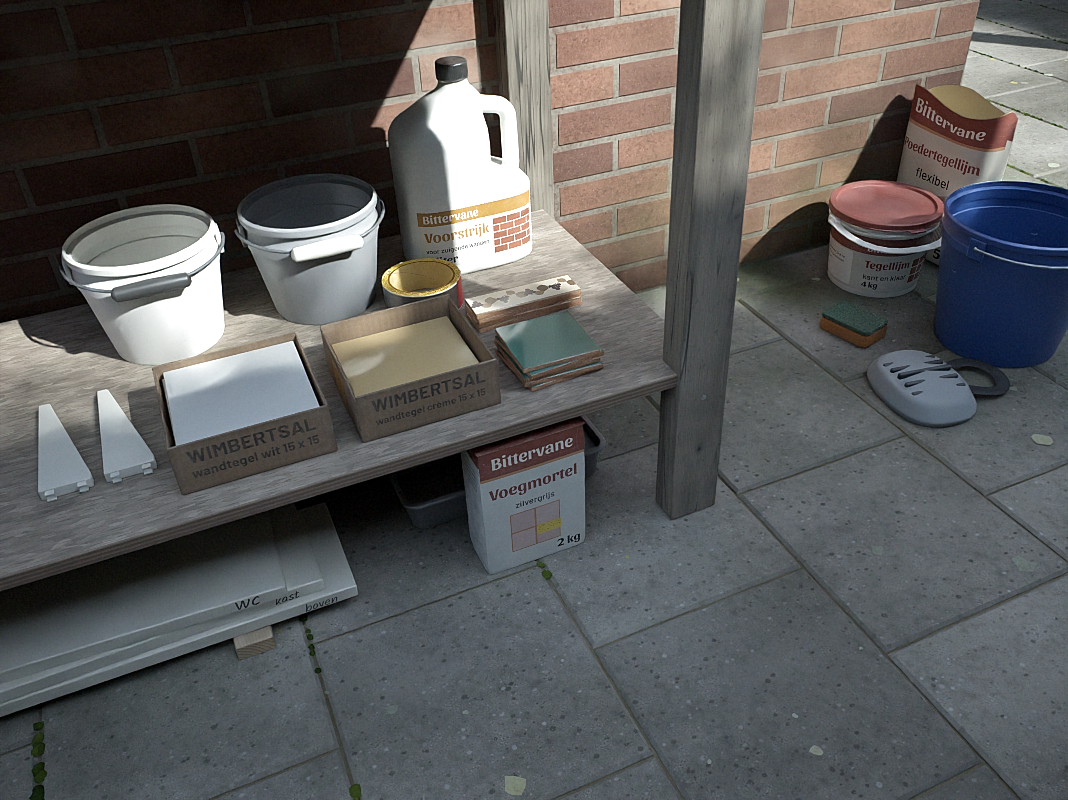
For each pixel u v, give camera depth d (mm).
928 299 1682
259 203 1244
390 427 1028
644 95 1521
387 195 1429
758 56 910
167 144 1259
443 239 1287
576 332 1136
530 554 1182
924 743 960
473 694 1030
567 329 1142
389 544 1226
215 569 1097
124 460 999
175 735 1003
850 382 1483
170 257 1086
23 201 1224
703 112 919
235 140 1293
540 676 1046
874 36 1647
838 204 1665
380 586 1166
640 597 1136
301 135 1327
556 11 1384
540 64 1370
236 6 1204
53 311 1294
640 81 1504
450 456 1360
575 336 1128
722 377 1134
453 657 1072
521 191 1301
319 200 1296
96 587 1081
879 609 1106
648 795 926
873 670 1036
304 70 1281
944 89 1722
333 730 1004
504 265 1353
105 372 1163
